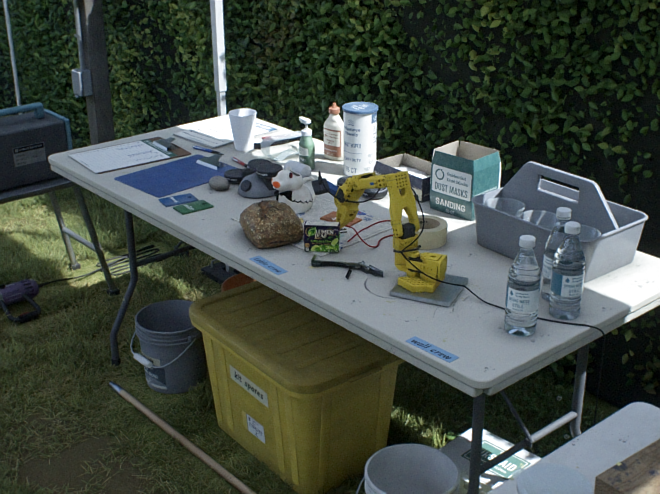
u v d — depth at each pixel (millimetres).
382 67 3447
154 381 3206
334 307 2160
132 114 4916
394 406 3065
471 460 2220
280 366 2580
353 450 2734
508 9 3008
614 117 2822
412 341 2013
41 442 2966
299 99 3837
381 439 2789
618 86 2771
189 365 3180
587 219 2307
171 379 3182
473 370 1907
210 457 2856
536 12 2905
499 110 3142
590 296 2197
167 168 3006
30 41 5453
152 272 4017
